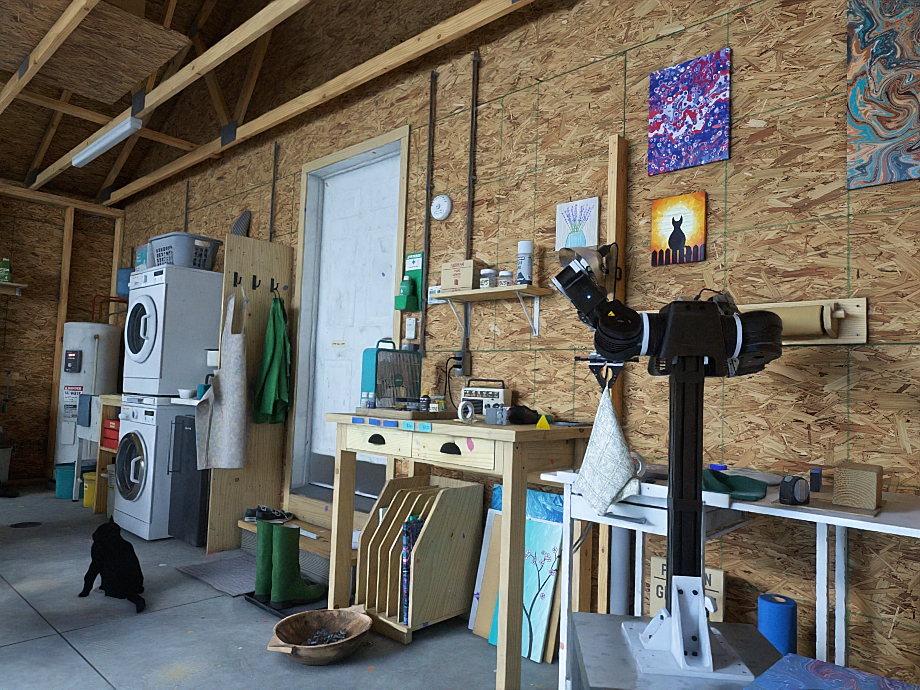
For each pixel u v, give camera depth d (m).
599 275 2.297
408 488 2.936
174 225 5.442
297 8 2.775
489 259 2.948
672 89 2.361
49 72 3.640
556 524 2.527
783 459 2.029
